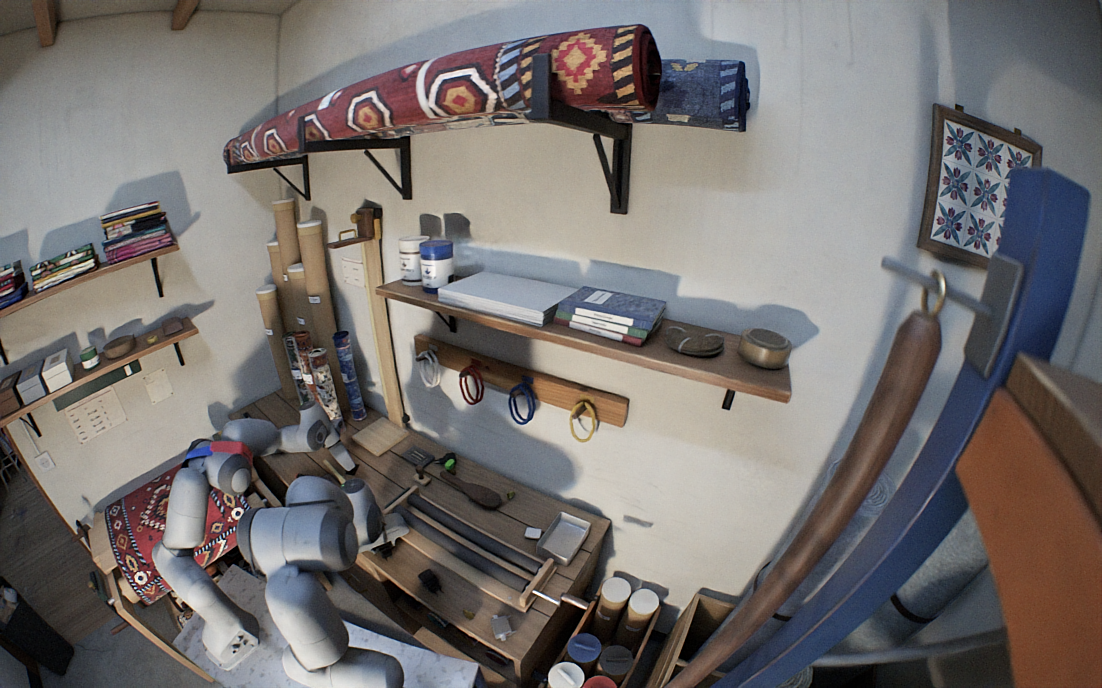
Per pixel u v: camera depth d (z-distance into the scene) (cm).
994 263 10.8
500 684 112.3
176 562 55.6
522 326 83.1
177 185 113.9
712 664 27.9
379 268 132.3
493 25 82.5
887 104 47.6
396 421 160.5
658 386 95.7
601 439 110.9
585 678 103.7
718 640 27.2
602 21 70.2
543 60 45.7
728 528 98.3
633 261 88.2
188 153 113.8
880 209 55.9
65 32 39.9
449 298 93.6
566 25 74.3
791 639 22.2
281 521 47.4
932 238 50.5
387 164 117.5
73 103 58.2
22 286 52.2
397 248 128.0
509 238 103.4
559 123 53.4
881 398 15.3
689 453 97.3
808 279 68.8
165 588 77.7
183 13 75.2
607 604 116.8
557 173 89.9
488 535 111.5
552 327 82.3
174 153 108.0
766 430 83.9
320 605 43.6
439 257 97.3
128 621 57.9
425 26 91.8
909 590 49.2
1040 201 7.0
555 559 103.3
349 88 71.9
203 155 120.5
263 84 133.3
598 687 83.6
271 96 139.4
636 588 128.2
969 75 33.8
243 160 112.3
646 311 77.4
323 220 147.7
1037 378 7.3
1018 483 6.8
